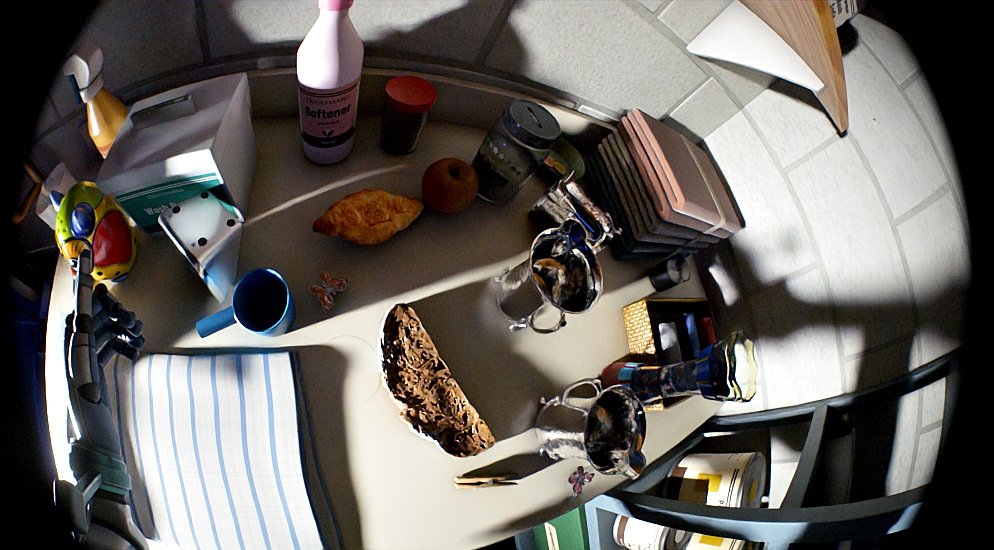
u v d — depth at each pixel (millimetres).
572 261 318
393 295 318
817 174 305
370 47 288
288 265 279
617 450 262
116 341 110
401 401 270
